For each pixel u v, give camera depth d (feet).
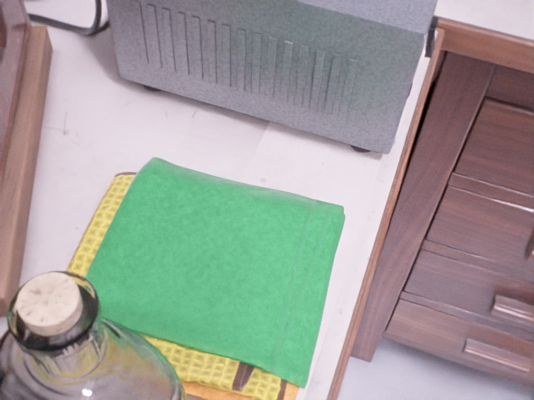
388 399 4.250
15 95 1.649
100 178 1.682
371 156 1.770
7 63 1.596
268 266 1.466
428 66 1.995
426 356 4.438
